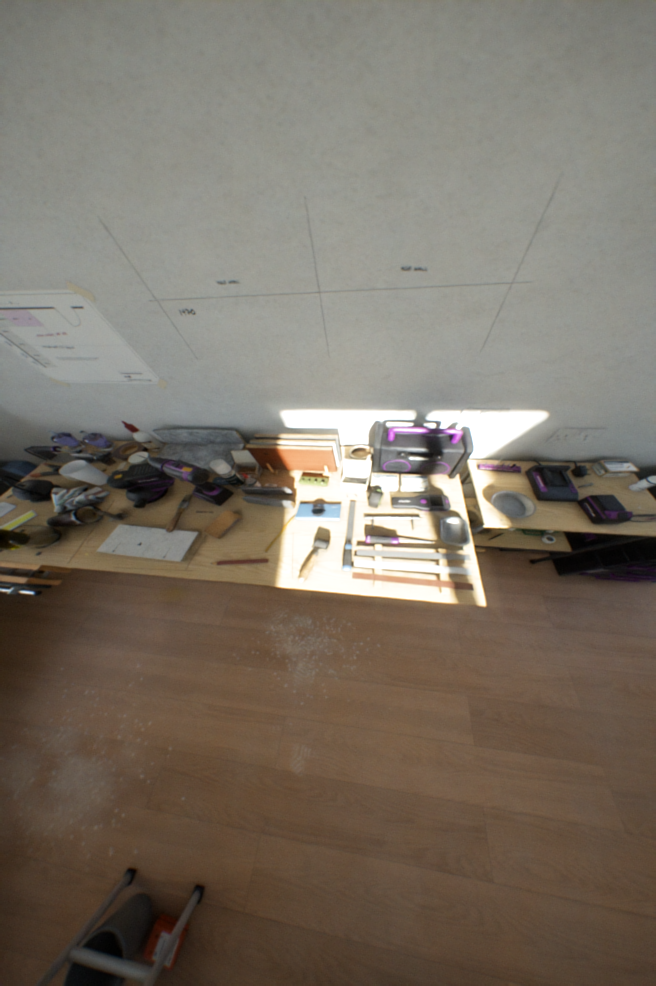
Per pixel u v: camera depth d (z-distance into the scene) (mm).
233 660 1234
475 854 837
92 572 1586
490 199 396
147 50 309
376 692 1122
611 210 395
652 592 1314
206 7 283
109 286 565
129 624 1372
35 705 1167
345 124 345
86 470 904
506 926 753
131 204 438
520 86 309
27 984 741
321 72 312
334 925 771
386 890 804
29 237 494
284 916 786
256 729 1068
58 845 902
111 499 930
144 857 874
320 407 866
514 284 495
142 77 326
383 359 673
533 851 833
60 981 741
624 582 1354
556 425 845
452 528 762
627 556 1023
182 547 762
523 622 1262
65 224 471
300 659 1219
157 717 1113
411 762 979
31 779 1013
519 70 300
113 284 560
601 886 785
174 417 991
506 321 559
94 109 352
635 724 1008
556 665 1144
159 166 395
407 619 1303
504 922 757
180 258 504
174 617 1381
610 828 853
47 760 1046
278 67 312
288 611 1364
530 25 277
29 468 1532
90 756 1046
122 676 1219
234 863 854
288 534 787
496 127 337
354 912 783
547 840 845
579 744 982
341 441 1042
